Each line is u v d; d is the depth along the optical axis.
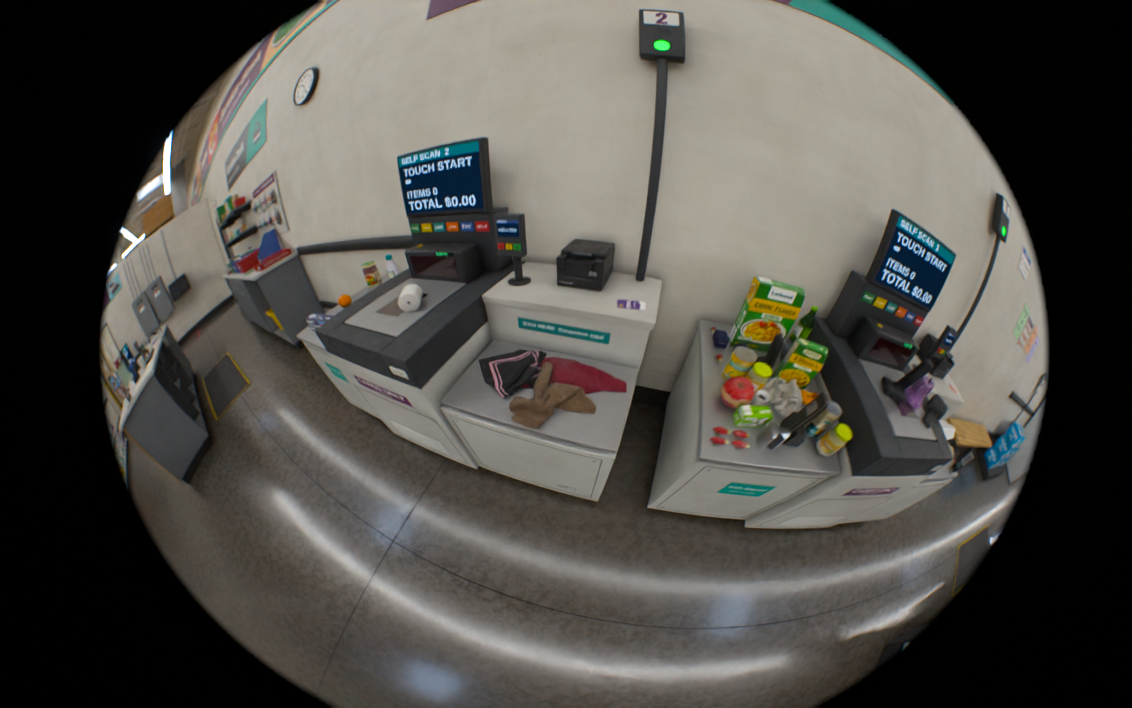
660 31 0.300
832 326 0.780
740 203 0.722
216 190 1.226
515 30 0.389
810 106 0.364
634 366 0.907
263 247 1.356
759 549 0.827
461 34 0.391
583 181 0.834
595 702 0.273
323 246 1.389
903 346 0.544
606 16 0.309
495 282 0.953
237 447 0.960
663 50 0.359
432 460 1.218
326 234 1.334
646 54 0.386
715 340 0.919
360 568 0.688
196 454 0.663
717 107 0.509
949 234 0.321
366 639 0.376
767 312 0.795
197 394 1.173
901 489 0.428
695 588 0.731
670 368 1.321
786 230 0.720
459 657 0.438
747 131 0.535
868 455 0.415
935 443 0.331
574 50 0.454
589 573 0.827
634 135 0.668
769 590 0.641
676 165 0.705
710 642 0.490
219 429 1.001
